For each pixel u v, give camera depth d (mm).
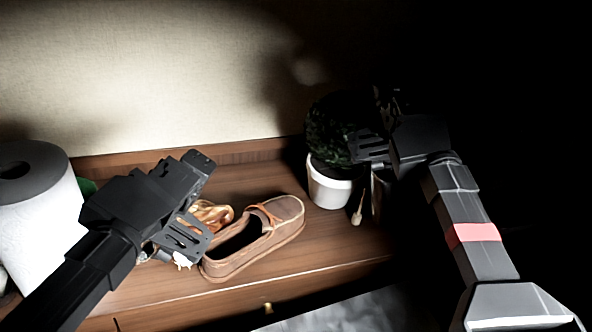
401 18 881
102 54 744
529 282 331
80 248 335
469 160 1322
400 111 471
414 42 936
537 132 2854
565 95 3345
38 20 675
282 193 958
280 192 960
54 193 535
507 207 2222
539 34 1037
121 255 335
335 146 772
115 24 715
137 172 397
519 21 987
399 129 449
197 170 536
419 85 1033
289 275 789
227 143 966
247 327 905
